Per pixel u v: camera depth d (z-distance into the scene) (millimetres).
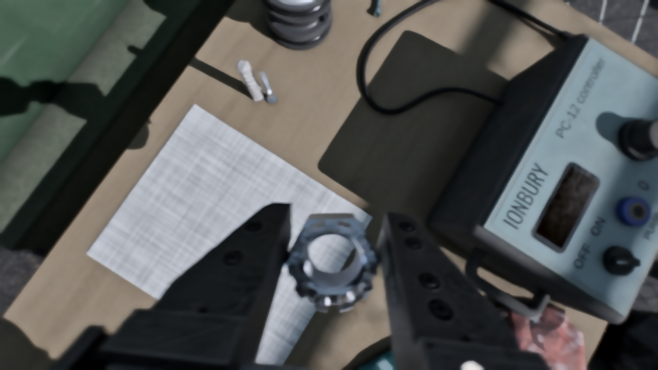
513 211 228
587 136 237
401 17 343
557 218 228
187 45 467
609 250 226
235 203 318
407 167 332
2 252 1018
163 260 309
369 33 346
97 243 308
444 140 337
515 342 79
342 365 309
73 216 457
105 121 414
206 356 65
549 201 230
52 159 405
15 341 297
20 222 395
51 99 414
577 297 229
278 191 322
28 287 302
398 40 347
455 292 94
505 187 230
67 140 409
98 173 453
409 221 130
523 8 358
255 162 324
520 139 240
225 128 326
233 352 67
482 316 86
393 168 331
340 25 345
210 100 330
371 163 331
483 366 67
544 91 247
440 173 333
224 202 318
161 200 315
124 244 309
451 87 332
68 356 69
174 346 67
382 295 317
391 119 337
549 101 241
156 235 311
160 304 84
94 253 307
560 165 233
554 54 268
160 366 67
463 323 84
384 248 129
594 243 228
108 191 315
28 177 402
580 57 243
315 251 317
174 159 320
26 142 406
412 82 342
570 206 230
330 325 312
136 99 436
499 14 356
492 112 328
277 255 113
